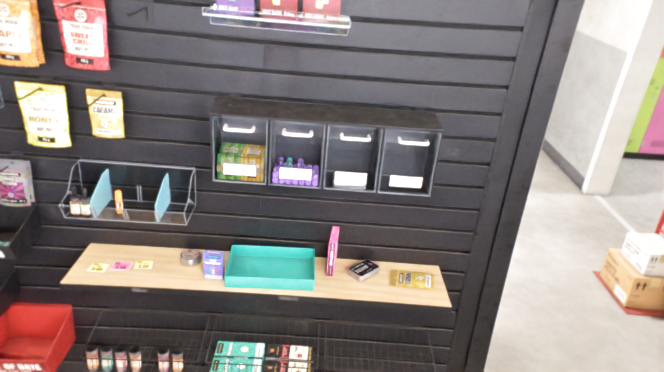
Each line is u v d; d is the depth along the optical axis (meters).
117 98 1.537
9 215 1.734
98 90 1.528
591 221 4.191
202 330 1.948
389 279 1.711
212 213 1.747
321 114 1.487
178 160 1.652
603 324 3.108
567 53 1.514
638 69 4.179
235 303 1.878
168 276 1.644
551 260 3.653
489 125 1.595
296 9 1.404
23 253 1.666
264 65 1.526
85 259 1.696
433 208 1.716
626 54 4.235
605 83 4.478
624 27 4.302
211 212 1.745
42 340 1.929
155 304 1.881
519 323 3.045
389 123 1.461
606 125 4.377
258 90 1.556
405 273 1.732
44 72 1.546
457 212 1.718
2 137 1.628
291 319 1.902
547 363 2.791
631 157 5.413
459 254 1.784
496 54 1.509
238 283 1.608
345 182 1.509
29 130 1.580
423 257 1.791
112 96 1.535
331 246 1.654
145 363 1.995
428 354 1.963
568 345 2.925
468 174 1.662
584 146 4.708
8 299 1.795
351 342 1.945
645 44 4.104
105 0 1.462
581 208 4.375
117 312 1.892
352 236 1.760
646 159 5.422
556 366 2.779
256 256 1.763
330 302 1.611
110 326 1.941
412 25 1.479
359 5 1.457
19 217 1.736
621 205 4.476
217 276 1.637
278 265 1.726
